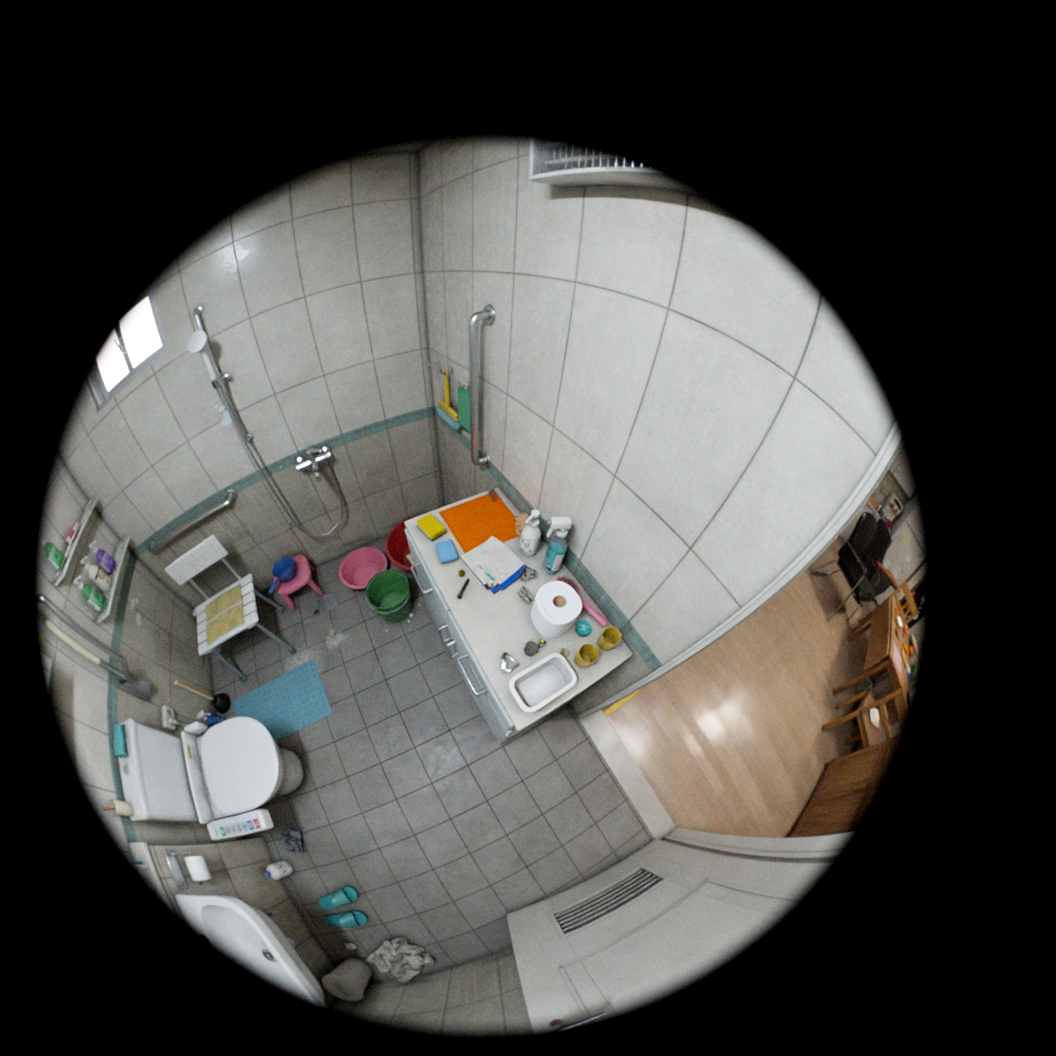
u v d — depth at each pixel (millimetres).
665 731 1414
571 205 294
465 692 1557
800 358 186
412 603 1842
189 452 961
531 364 729
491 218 467
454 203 501
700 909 418
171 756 746
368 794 1252
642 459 572
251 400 1000
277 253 544
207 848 636
